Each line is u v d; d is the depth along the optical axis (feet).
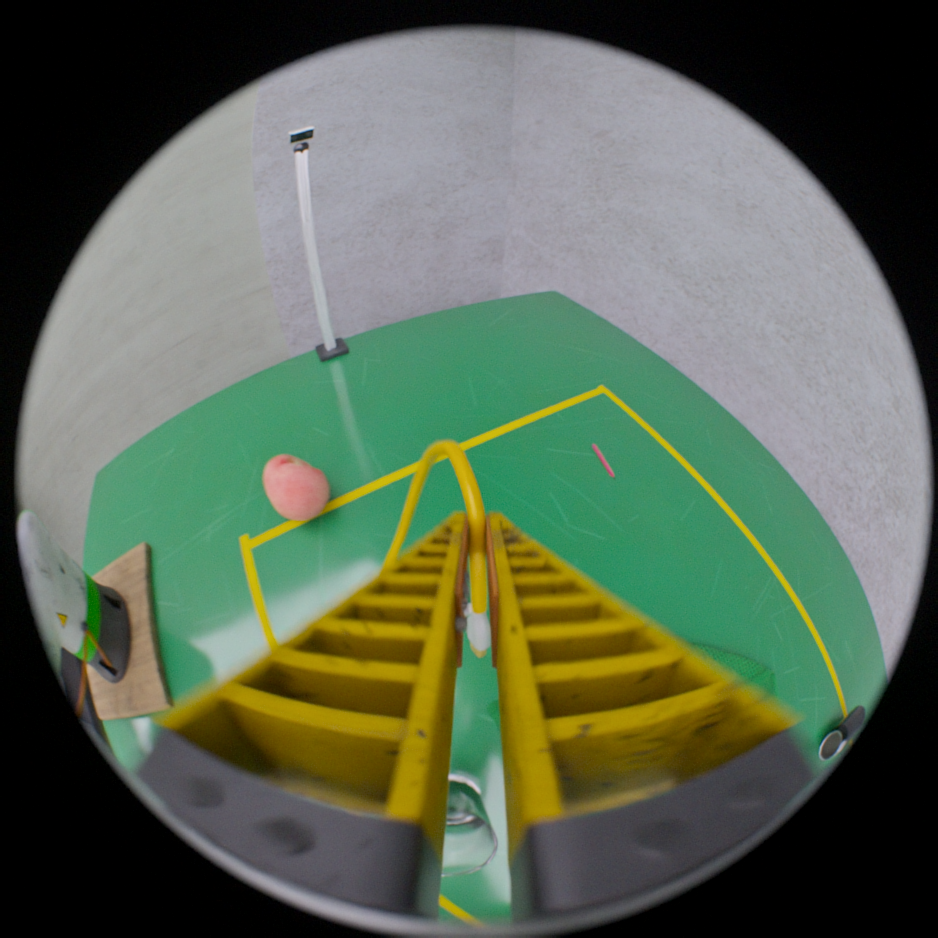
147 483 1.410
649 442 1.663
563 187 2.474
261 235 2.154
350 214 2.505
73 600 0.499
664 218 1.888
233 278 2.496
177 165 0.920
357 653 0.166
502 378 1.928
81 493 2.306
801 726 0.669
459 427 1.673
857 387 1.086
